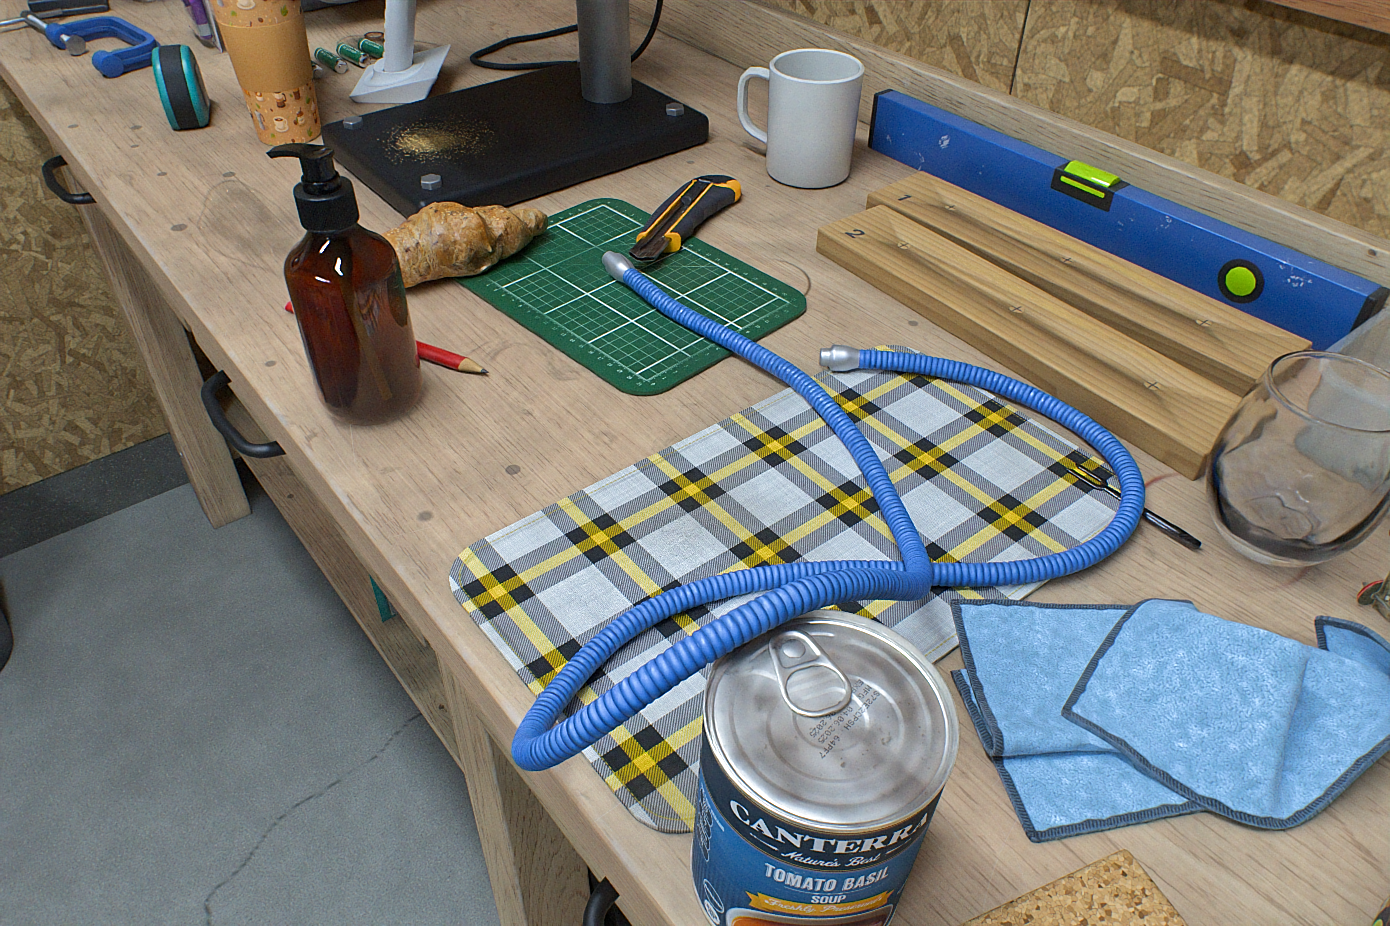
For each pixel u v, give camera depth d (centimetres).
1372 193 69.7
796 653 37.0
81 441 177.2
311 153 55.3
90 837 139.9
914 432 64.2
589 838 45.9
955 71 92.5
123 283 152.6
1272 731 44.6
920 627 52.3
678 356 70.2
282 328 73.0
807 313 75.2
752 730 34.8
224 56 113.7
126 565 178.1
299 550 181.2
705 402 67.0
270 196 88.4
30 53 113.8
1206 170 78.0
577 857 92.0
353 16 124.3
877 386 67.9
